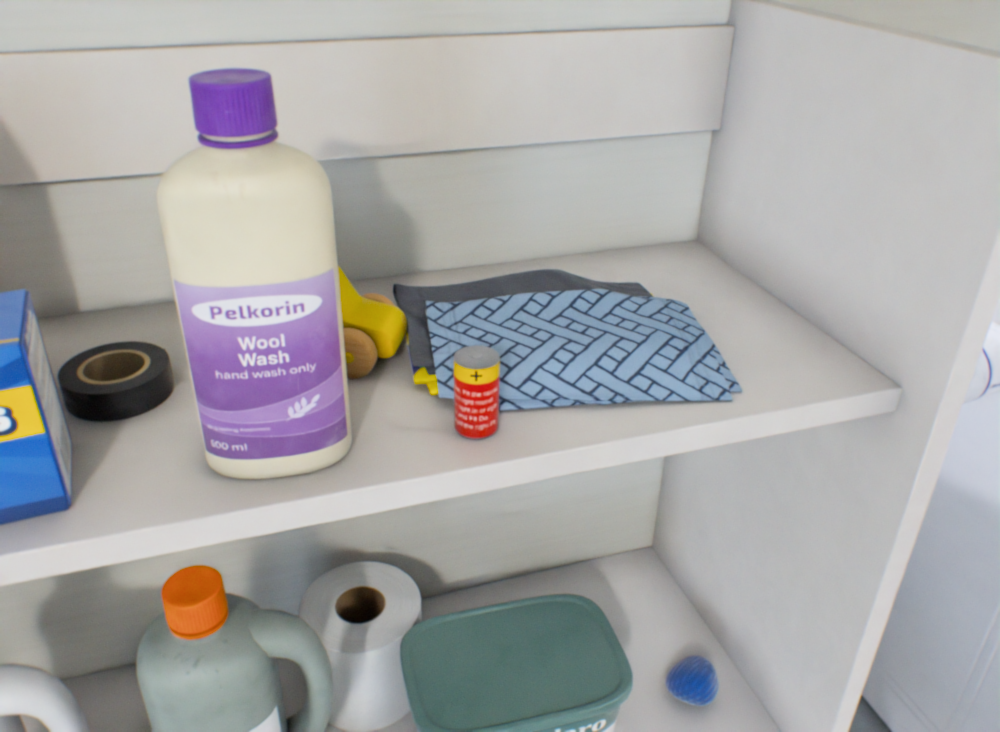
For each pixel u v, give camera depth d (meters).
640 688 0.773
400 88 0.598
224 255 0.382
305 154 0.397
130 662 0.790
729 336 0.598
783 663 0.718
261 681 0.529
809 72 0.583
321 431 0.443
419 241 0.675
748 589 0.755
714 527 0.798
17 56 0.516
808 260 0.612
